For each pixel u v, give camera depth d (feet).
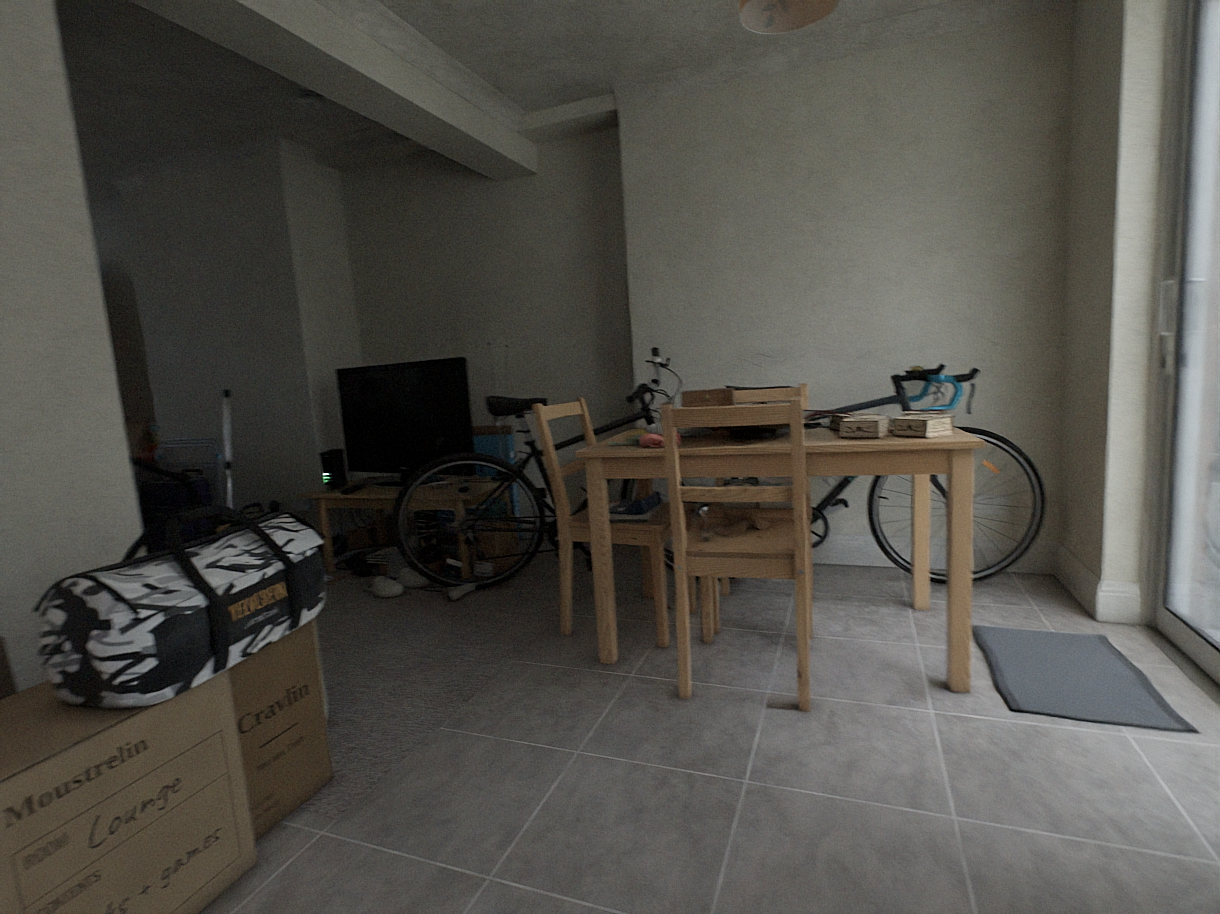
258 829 4.667
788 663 6.846
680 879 4.048
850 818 4.483
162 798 3.826
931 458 5.836
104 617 3.603
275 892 4.164
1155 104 6.550
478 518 9.320
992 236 8.688
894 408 9.449
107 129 11.216
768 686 6.388
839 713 5.817
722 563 6.068
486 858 4.337
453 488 10.739
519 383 12.539
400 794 5.080
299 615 4.791
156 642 3.719
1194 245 6.452
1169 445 6.648
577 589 9.664
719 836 4.395
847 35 8.847
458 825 4.679
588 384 12.005
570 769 5.256
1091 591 7.529
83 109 10.406
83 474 4.782
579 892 3.999
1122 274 6.855
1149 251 6.743
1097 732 5.277
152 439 15.353
